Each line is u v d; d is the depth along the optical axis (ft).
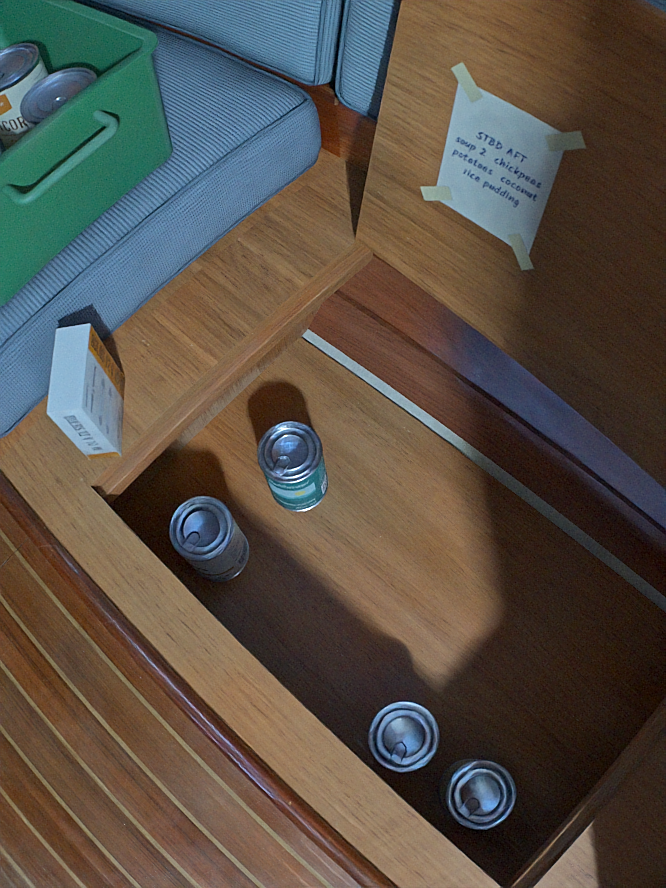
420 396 3.294
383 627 3.069
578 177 1.703
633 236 1.707
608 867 1.923
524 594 3.081
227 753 2.031
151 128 2.005
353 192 2.579
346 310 3.324
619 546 3.071
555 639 3.023
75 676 3.192
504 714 2.950
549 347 2.187
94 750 3.098
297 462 2.906
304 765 2.049
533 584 3.090
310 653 3.053
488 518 3.176
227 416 3.355
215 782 3.047
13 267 1.971
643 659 2.980
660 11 1.243
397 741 2.607
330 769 2.043
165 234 2.259
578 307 2.001
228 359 2.444
